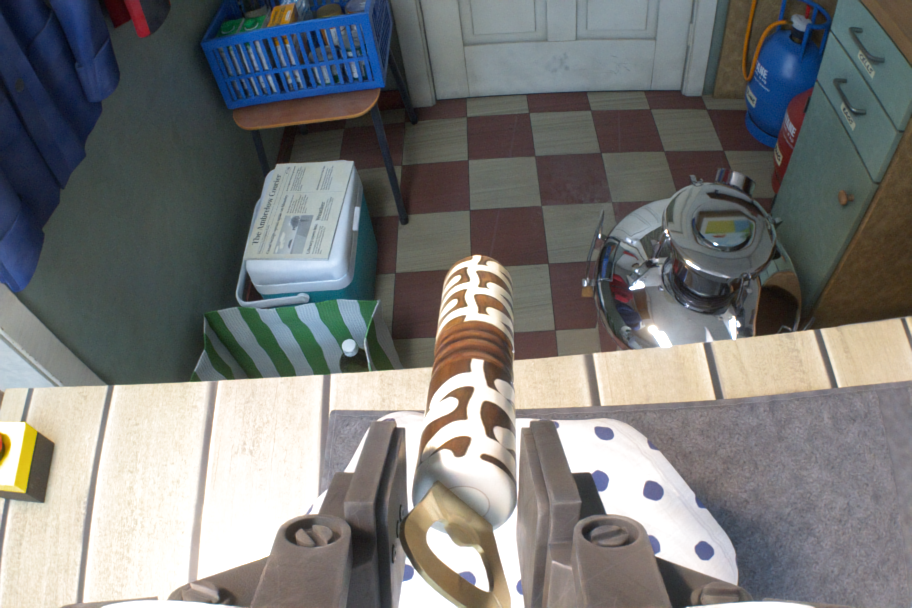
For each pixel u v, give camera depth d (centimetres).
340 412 56.0
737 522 46.0
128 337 107.5
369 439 12.9
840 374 51.6
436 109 208.5
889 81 88.9
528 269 169.3
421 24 182.7
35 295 81.2
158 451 56.1
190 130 134.6
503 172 189.2
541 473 11.6
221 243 151.3
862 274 124.2
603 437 37.0
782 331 98.7
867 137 101.1
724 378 53.4
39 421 59.3
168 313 123.4
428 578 11.5
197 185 138.5
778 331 98.4
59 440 57.8
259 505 52.4
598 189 181.6
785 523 45.1
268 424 56.5
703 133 190.0
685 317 99.9
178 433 57.0
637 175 183.0
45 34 70.1
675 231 96.9
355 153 201.4
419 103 208.3
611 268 109.6
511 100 207.0
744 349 54.6
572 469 35.5
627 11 177.2
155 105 118.2
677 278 103.0
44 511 53.5
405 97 191.3
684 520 33.3
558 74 199.3
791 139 152.8
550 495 10.5
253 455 55.0
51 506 53.8
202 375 129.4
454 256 174.5
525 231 176.2
